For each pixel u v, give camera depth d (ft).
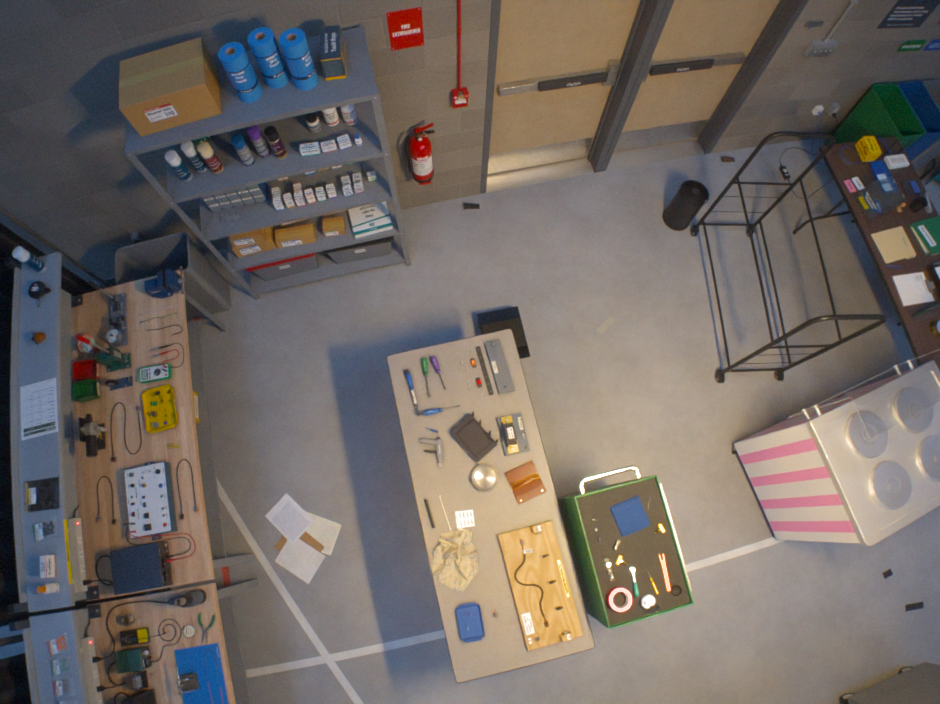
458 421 10.165
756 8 10.382
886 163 11.932
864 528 8.753
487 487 9.785
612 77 11.502
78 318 10.304
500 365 10.416
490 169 14.214
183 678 8.411
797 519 10.565
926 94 12.683
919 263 11.198
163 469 9.280
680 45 11.134
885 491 8.877
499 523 9.644
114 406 9.788
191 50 7.444
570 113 12.695
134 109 7.253
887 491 8.881
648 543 8.950
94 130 8.989
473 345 10.586
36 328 8.513
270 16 7.902
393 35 8.848
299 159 9.285
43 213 10.585
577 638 9.083
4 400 8.624
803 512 10.293
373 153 9.316
